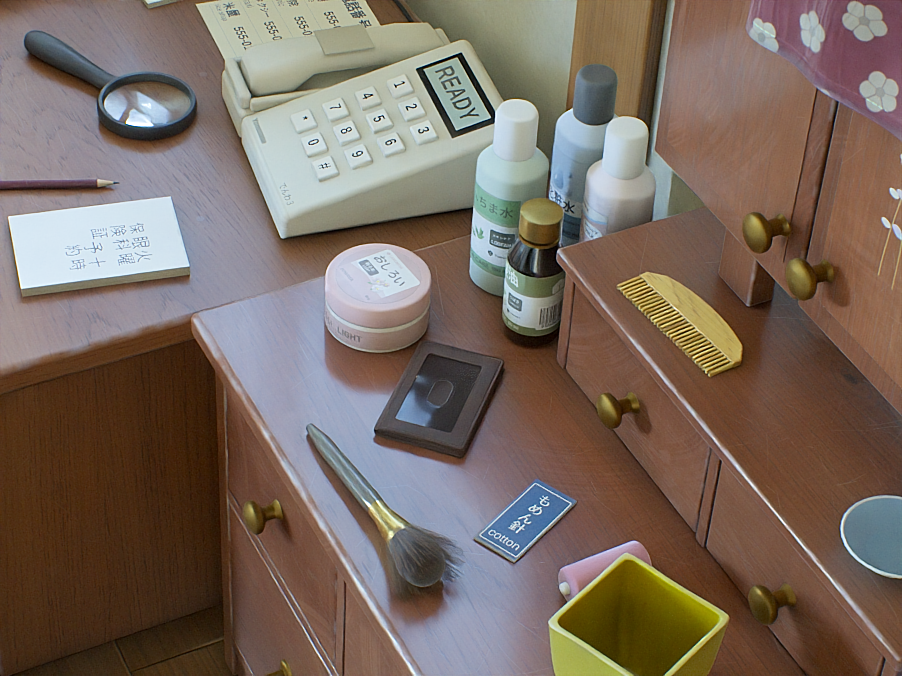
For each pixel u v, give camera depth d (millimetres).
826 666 1454
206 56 2069
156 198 1887
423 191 1872
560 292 1700
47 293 1800
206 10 2126
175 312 1789
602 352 1635
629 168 1675
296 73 1954
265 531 1774
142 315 1785
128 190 1909
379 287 1704
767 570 1492
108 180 1918
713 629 1397
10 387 1741
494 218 1720
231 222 1882
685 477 1567
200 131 1979
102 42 2079
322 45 1966
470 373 1691
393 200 1868
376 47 1973
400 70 1951
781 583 1479
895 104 1269
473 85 1914
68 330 1766
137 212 1871
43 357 1742
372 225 1888
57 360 1747
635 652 1475
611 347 1619
